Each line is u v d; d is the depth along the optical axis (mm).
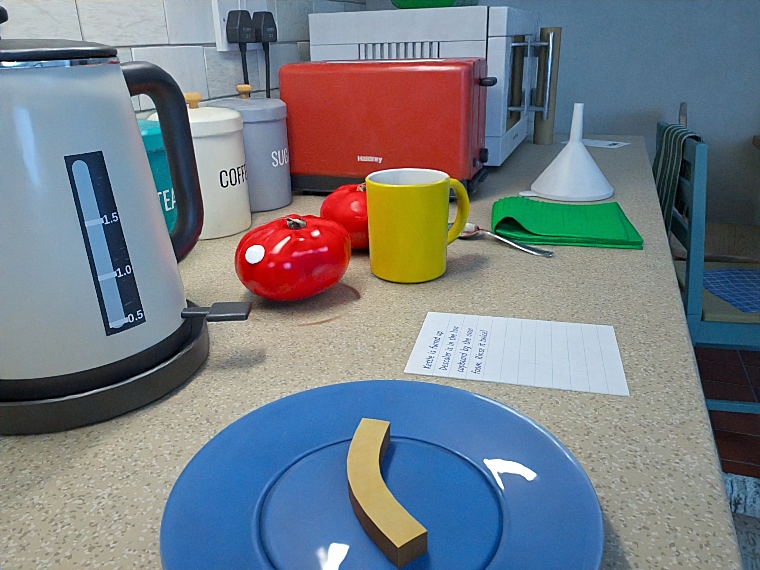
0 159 341
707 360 2263
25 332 366
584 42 2441
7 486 333
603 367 431
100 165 369
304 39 1191
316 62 903
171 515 282
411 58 946
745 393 2050
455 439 344
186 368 427
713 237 2152
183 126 495
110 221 377
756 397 2028
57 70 346
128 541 294
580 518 275
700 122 2400
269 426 350
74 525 305
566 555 258
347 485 314
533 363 439
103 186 371
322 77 852
